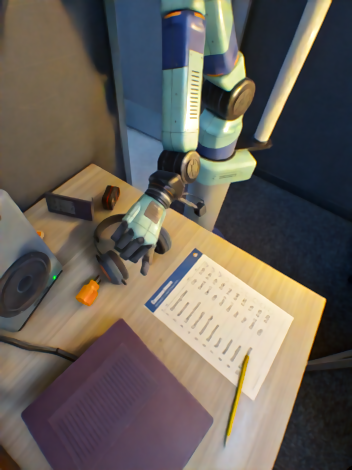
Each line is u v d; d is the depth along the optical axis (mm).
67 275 582
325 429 1012
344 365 795
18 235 400
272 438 422
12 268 407
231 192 1812
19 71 504
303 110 1426
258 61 1393
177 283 584
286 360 497
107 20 601
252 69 1440
